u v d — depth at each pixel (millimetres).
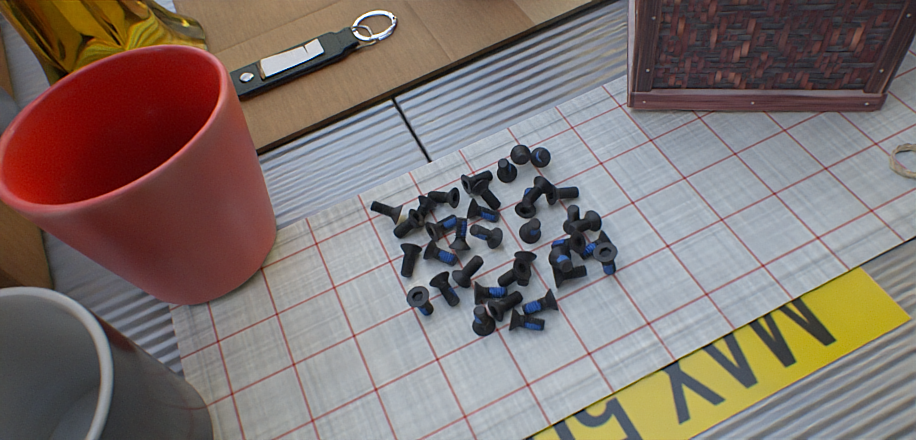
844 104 369
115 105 352
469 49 443
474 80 434
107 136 356
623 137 387
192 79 346
